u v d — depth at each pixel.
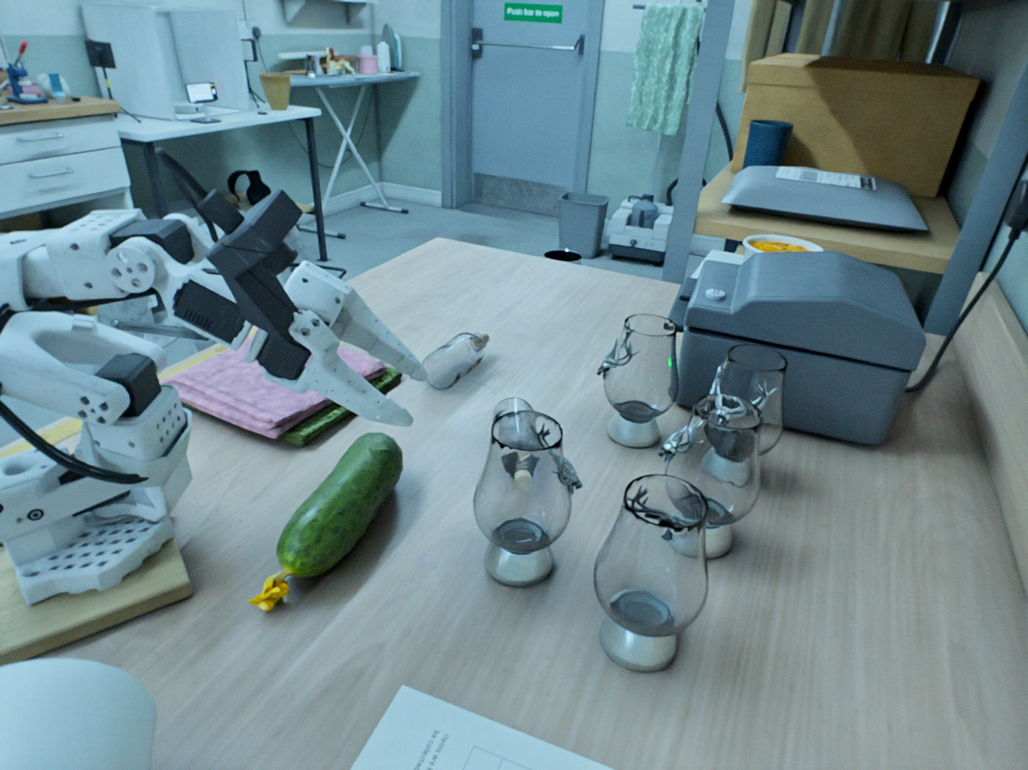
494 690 0.374
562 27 4.014
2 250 0.341
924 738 0.361
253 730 0.347
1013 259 0.752
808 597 0.446
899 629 0.426
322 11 3.905
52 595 0.401
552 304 0.878
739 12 3.417
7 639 0.373
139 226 0.353
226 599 0.422
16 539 0.392
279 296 0.344
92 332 0.403
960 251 0.860
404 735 0.348
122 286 0.332
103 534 0.427
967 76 1.155
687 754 0.347
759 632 0.419
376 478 0.477
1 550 0.432
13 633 0.377
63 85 2.306
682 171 0.967
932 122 1.153
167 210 2.644
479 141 4.575
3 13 2.467
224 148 3.515
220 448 0.563
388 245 3.884
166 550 0.438
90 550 0.414
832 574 0.466
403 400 0.646
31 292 0.339
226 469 0.538
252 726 0.349
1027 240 0.722
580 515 0.509
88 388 0.365
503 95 4.358
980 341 0.713
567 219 3.753
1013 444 0.547
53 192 2.243
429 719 0.356
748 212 1.041
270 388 0.607
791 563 0.474
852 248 0.917
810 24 1.951
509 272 0.979
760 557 0.478
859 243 0.917
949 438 0.631
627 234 3.727
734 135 3.680
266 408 0.577
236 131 3.558
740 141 1.292
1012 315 0.677
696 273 1.253
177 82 3.132
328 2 3.931
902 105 1.160
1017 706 0.381
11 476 0.388
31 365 0.359
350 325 0.396
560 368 0.720
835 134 1.221
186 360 0.696
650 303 0.898
